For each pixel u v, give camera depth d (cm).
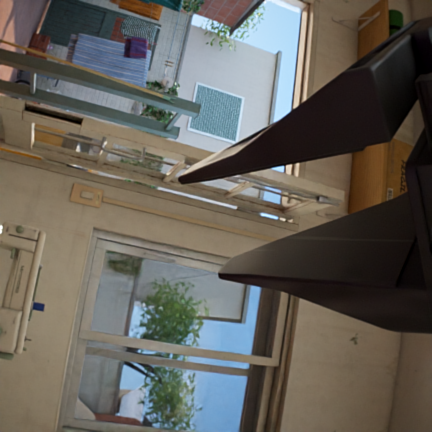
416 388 197.5
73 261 170.2
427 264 13.0
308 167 213.4
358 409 201.6
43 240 135.6
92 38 550.1
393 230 16.9
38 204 169.1
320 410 194.8
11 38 516.5
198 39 1176.6
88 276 174.6
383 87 11.8
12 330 125.2
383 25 218.8
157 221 184.2
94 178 178.0
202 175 16.1
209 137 1138.3
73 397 168.5
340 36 236.0
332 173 217.7
